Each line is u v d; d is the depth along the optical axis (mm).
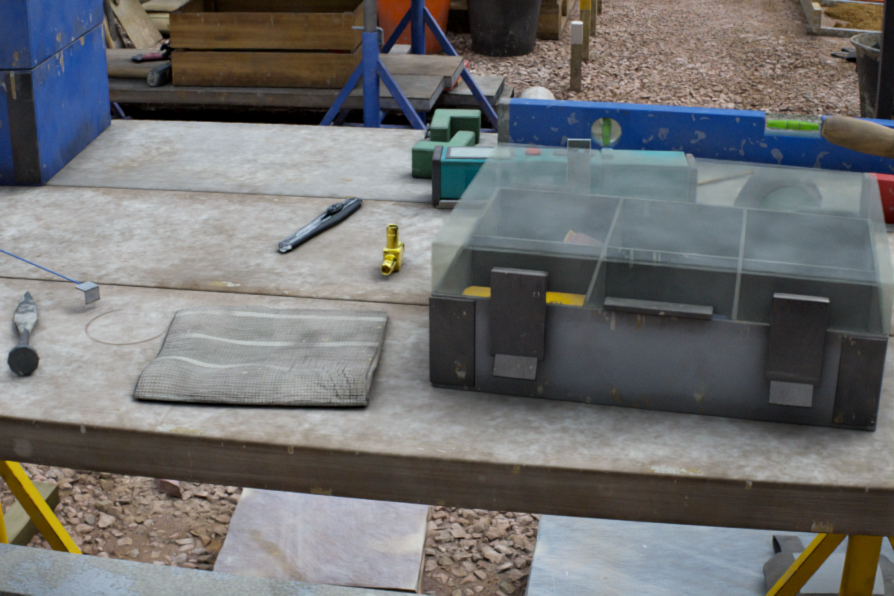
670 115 1375
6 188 1332
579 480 852
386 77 3410
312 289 1098
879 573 1814
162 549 2159
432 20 3986
